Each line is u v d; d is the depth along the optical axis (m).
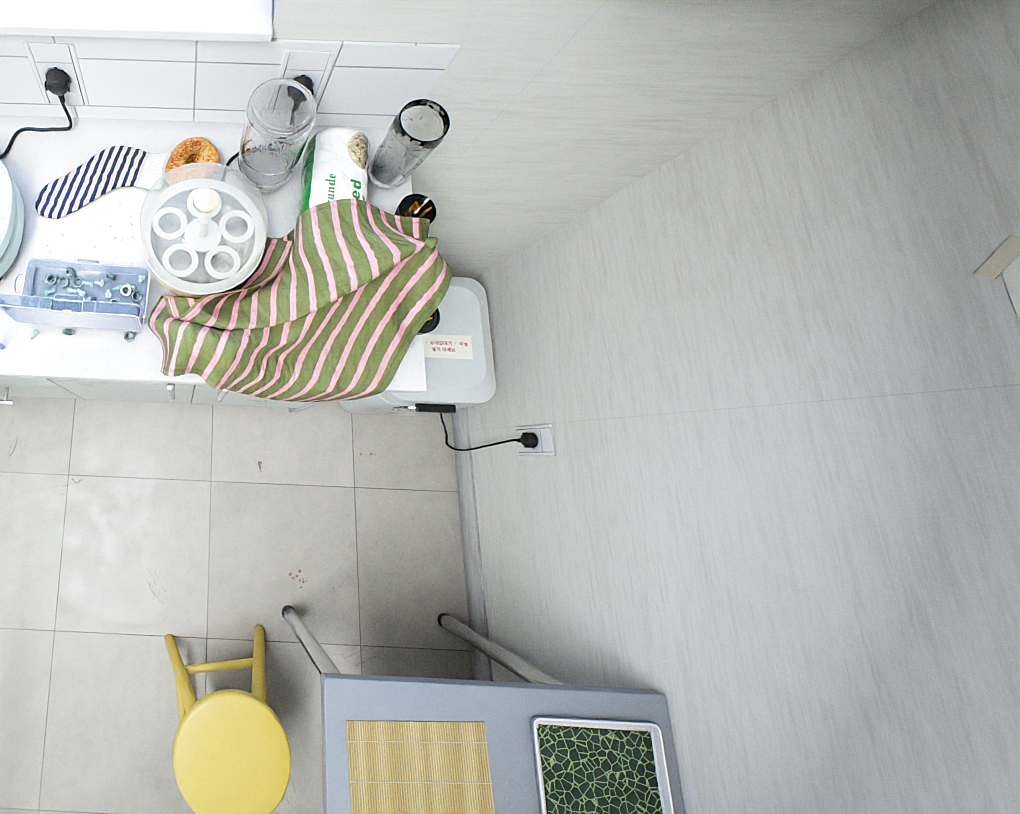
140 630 1.447
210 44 0.683
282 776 1.056
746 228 0.775
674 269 0.887
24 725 1.393
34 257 0.786
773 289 0.736
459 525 1.508
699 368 0.837
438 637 1.438
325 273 0.687
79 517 1.520
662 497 0.892
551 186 1.001
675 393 0.876
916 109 0.598
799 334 0.702
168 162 0.793
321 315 0.714
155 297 0.769
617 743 0.837
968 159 0.556
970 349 0.549
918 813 0.573
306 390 0.741
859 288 0.642
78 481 1.545
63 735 1.387
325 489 1.535
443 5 0.617
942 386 0.568
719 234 0.814
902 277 0.604
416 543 1.497
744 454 0.765
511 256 1.335
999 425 0.528
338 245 0.678
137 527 1.513
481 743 0.842
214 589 1.471
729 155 0.803
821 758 0.661
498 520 1.345
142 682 1.416
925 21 0.593
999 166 0.534
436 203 1.085
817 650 0.669
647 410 0.927
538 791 0.823
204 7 0.654
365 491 1.533
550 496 1.160
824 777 0.657
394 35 0.663
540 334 1.214
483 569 1.402
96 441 1.573
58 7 0.655
